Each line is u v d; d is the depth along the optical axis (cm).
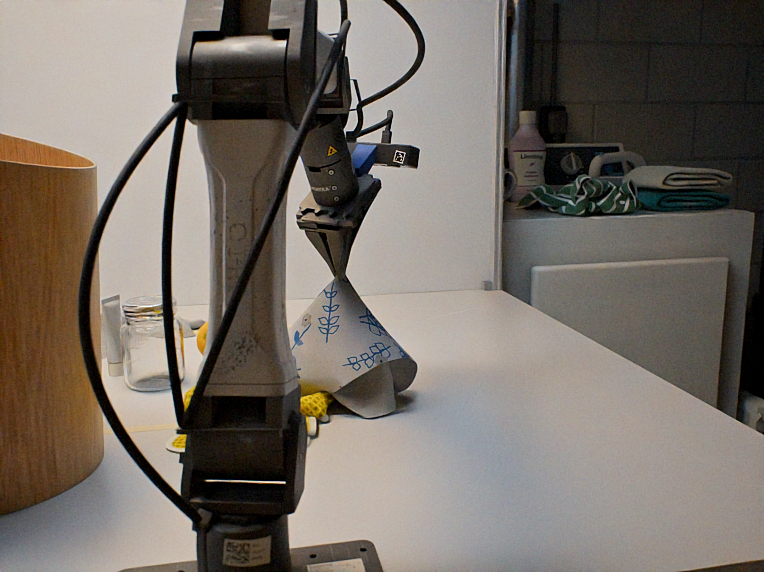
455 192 153.5
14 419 62.9
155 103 137.8
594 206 171.0
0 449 62.7
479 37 148.0
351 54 143.5
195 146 140.9
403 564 55.9
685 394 92.1
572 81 247.1
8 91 132.3
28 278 61.5
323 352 86.4
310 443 78.6
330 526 61.6
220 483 52.8
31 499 65.5
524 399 91.1
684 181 179.0
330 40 70.2
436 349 113.4
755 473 70.2
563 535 59.7
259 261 49.6
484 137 152.4
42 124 134.5
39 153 78.6
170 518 63.2
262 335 49.6
